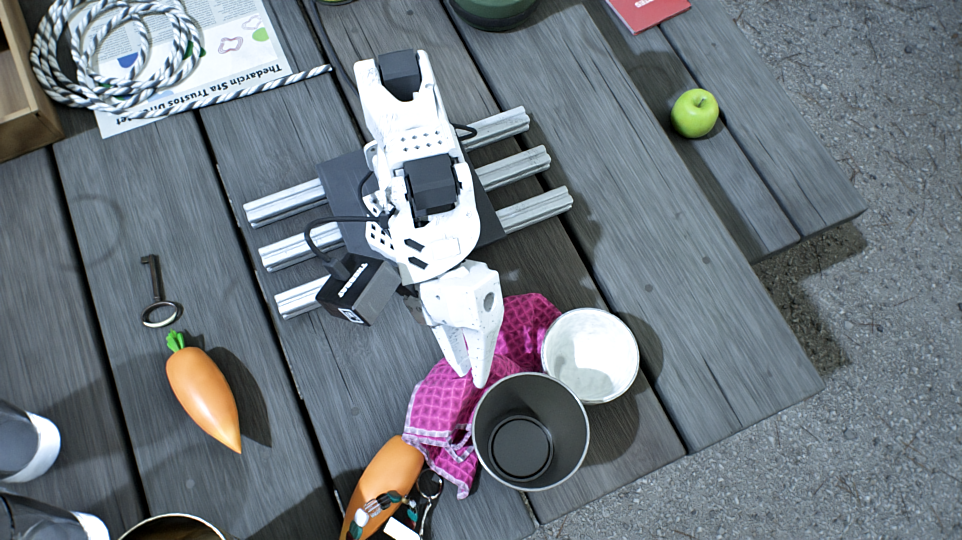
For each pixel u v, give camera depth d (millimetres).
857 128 1656
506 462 619
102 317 667
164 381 645
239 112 755
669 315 679
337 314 482
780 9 1786
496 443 625
